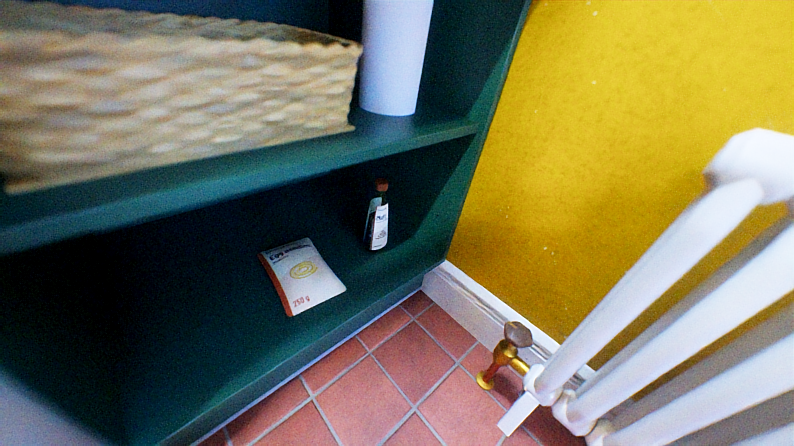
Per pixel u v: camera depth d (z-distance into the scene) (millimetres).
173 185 251
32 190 223
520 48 459
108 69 210
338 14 716
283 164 307
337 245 728
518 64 469
